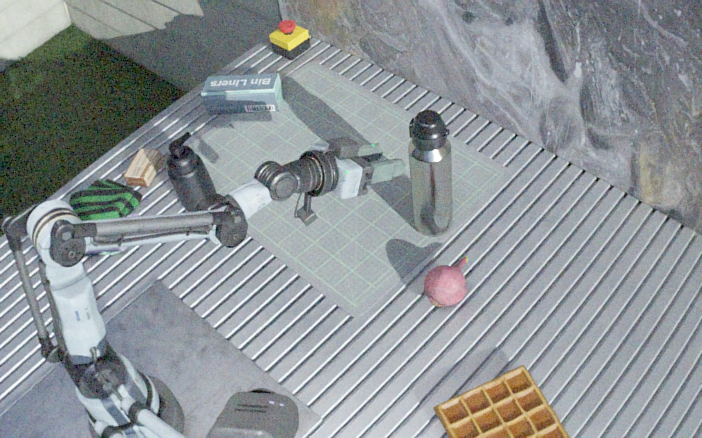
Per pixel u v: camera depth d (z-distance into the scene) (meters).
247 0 2.183
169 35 2.763
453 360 1.215
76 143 2.853
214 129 1.662
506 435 1.085
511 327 1.241
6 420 1.214
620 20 1.147
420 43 1.575
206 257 1.429
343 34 1.755
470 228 1.391
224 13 2.343
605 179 1.421
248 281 1.390
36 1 3.275
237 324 1.316
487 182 1.457
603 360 1.172
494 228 1.384
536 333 1.239
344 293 1.329
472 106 1.587
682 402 1.094
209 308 1.346
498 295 1.301
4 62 3.302
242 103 1.664
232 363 1.250
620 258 1.314
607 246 1.336
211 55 2.586
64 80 3.164
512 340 1.224
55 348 1.022
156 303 1.352
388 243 1.390
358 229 1.421
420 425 1.146
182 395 1.219
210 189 1.462
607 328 1.211
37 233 0.840
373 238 1.402
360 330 1.281
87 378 0.980
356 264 1.367
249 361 1.249
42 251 0.830
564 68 1.318
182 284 1.389
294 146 1.591
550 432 1.077
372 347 1.266
